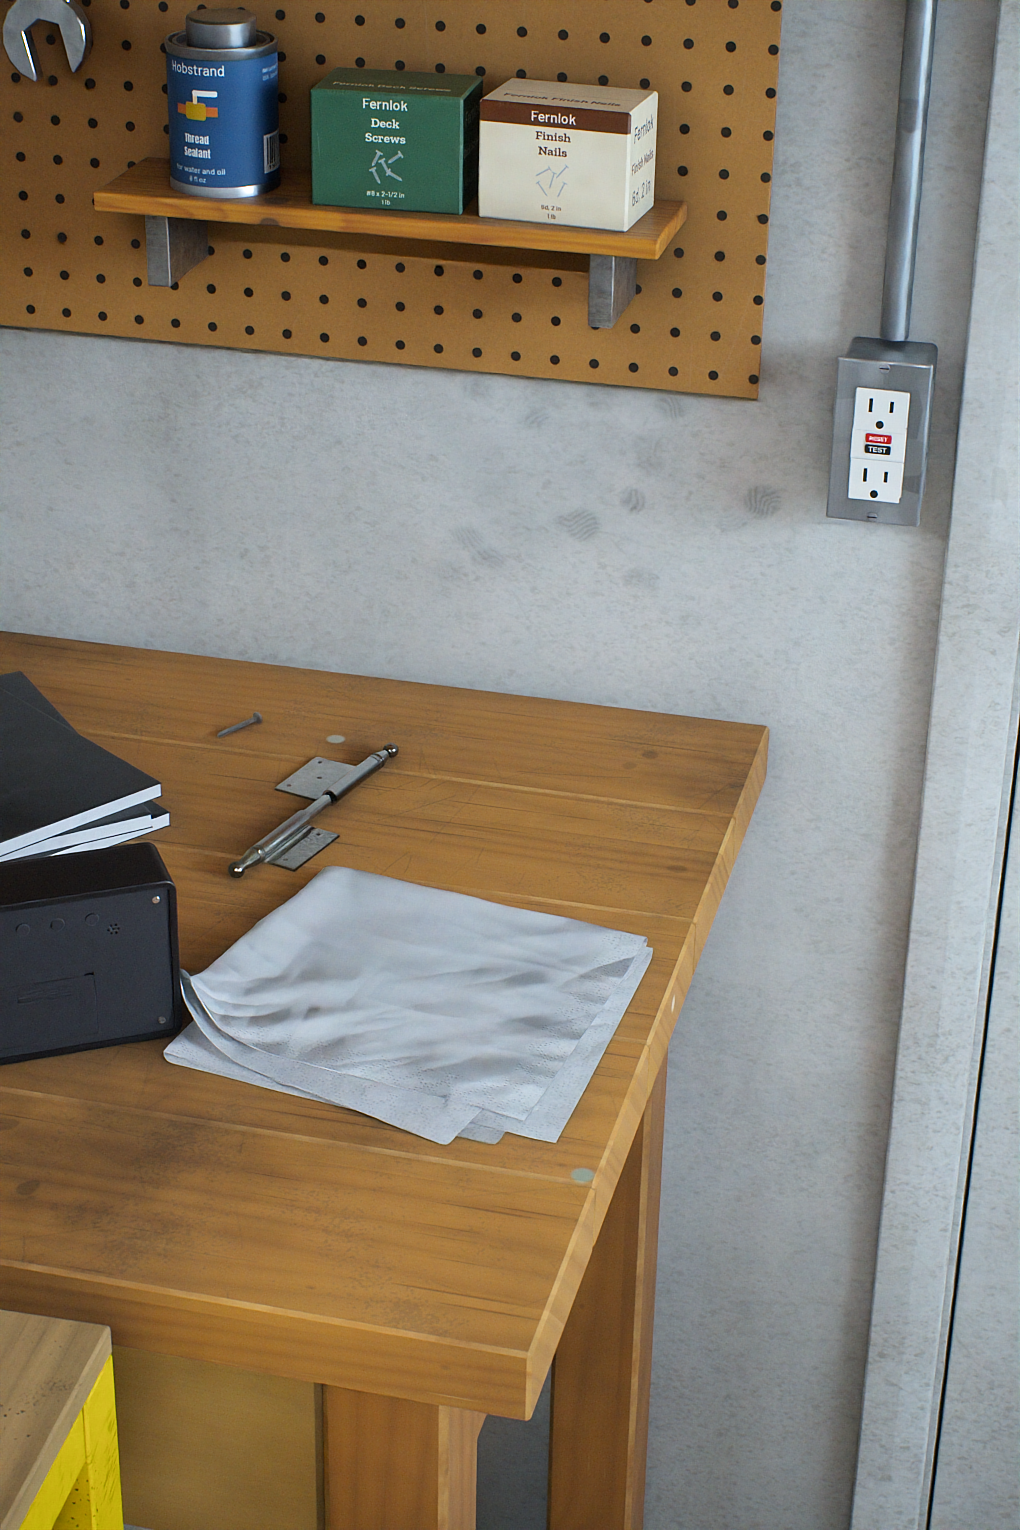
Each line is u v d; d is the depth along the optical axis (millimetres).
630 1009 1481
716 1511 2125
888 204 1637
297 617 1864
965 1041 1869
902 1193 1933
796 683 1792
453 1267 1276
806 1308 2016
